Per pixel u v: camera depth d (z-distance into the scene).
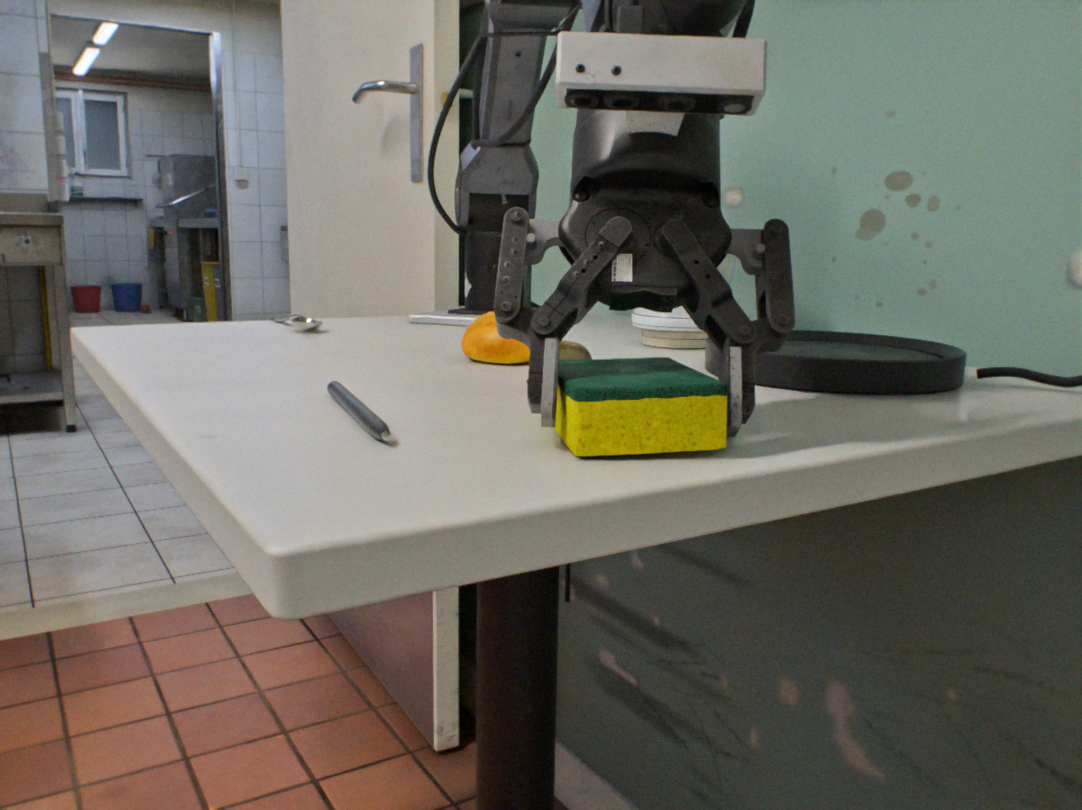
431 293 1.324
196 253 7.999
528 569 0.330
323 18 1.665
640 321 0.795
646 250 0.430
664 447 0.399
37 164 4.071
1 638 1.848
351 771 1.420
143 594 2.088
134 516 2.648
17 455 3.320
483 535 0.317
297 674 1.727
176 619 1.958
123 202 9.061
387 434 0.413
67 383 3.672
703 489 0.369
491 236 0.963
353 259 1.622
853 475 0.418
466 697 1.606
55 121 4.107
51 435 3.646
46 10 4.042
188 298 7.964
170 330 0.865
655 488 0.357
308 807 1.328
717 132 0.445
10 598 2.048
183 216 7.894
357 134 1.551
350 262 1.638
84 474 3.084
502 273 0.427
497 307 0.421
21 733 1.503
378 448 0.412
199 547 2.403
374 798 1.353
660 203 0.438
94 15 5.528
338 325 0.936
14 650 1.797
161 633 1.889
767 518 0.392
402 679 1.568
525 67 0.842
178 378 0.592
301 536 0.292
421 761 1.451
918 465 0.443
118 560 2.297
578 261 0.423
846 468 0.415
